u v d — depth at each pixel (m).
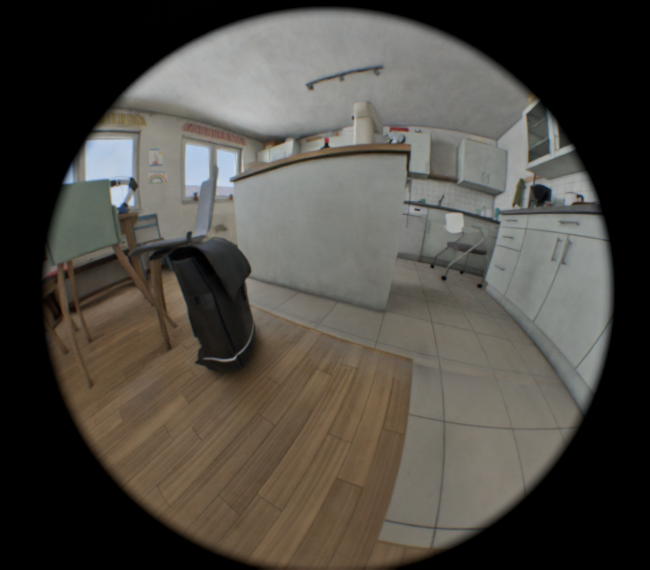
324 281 0.995
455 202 1.950
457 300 1.063
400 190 0.607
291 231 0.954
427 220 1.891
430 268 1.928
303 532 0.098
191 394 0.356
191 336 0.603
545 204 0.459
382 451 0.272
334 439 0.311
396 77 0.751
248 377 0.470
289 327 0.747
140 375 0.334
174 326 0.629
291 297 1.030
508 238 0.868
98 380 0.207
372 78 0.842
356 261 0.851
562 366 0.251
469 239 1.691
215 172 0.491
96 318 0.490
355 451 0.279
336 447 0.290
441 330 0.729
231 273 0.405
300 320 0.805
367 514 0.134
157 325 0.618
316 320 0.811
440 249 1.958
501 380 0.381
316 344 0.652
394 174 0.585
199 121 1.246
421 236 2.012
